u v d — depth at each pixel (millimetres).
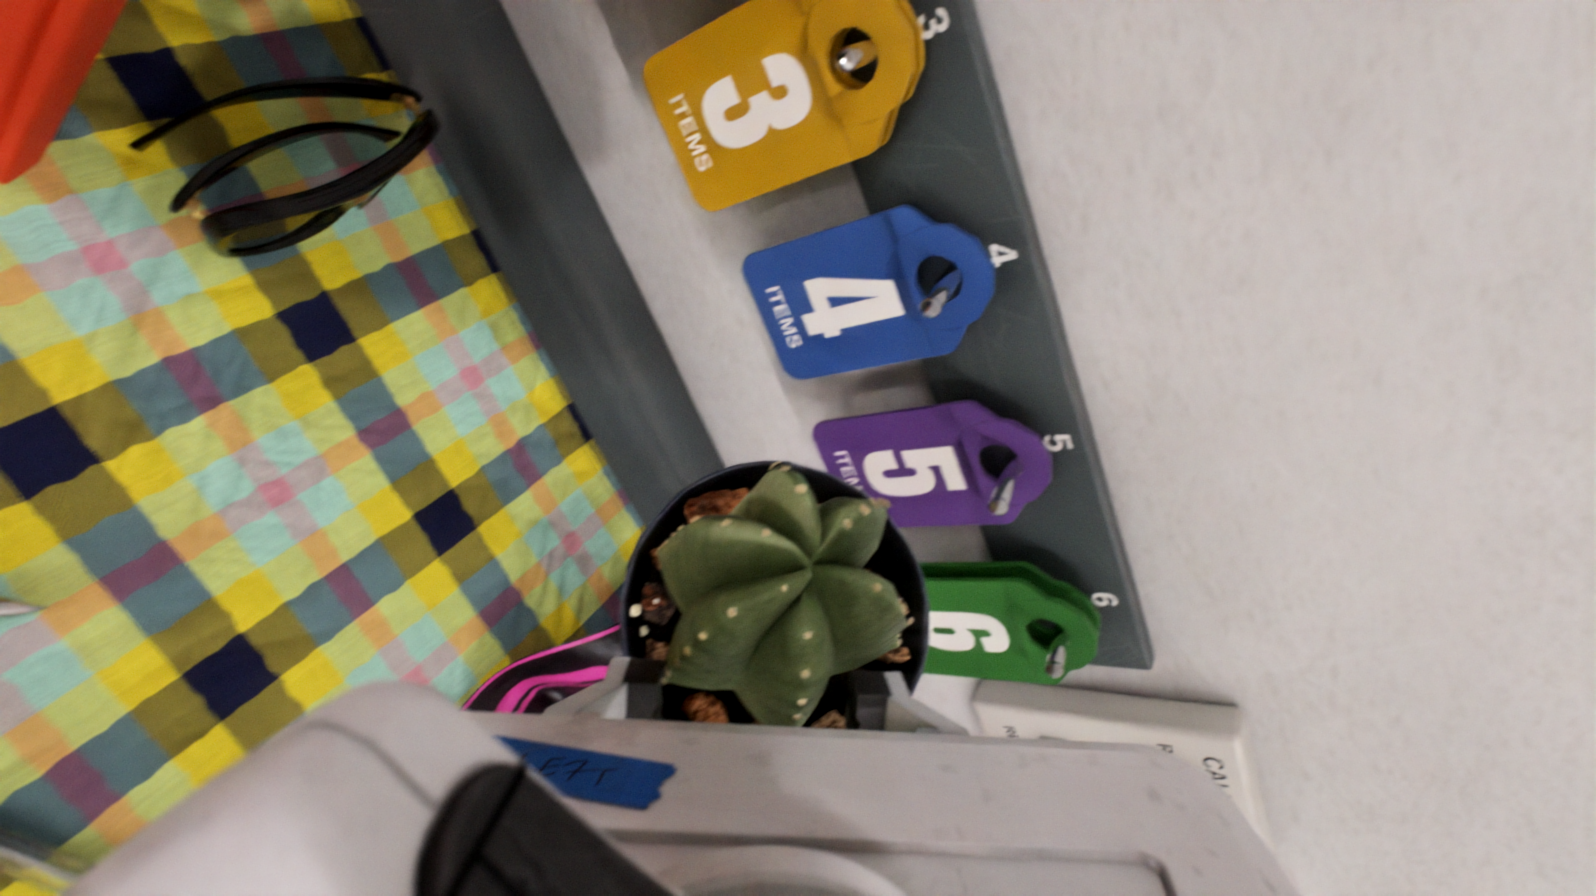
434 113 410
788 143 401
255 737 373
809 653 182
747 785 155
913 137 406
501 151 504
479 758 65
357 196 374
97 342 340
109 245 346
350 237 426
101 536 336
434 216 464
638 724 173
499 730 166
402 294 445
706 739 169
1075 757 174
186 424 362
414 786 58
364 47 440
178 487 358
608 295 562
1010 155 390
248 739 371
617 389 561
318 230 396
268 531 384
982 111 382
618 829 140
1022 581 477
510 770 65
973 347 451
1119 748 179
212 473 368
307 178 411
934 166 408
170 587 353
